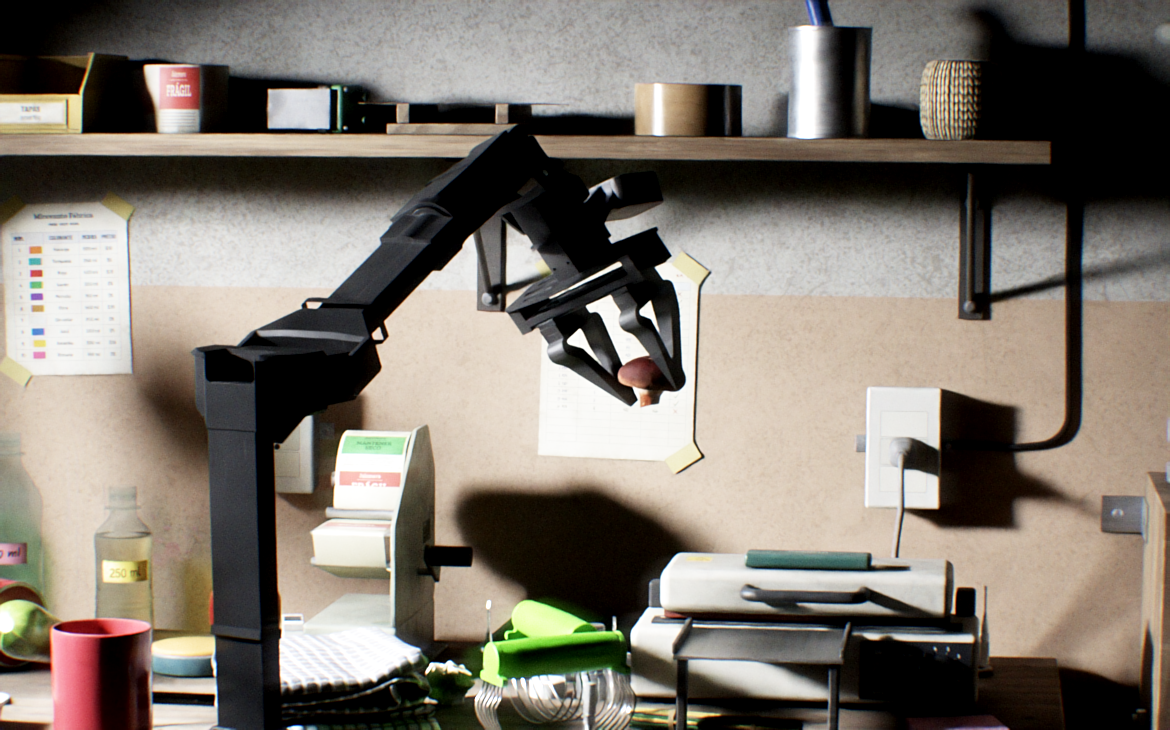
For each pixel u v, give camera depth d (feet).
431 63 9.153
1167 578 7.977
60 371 9.396
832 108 8.508
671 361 7.232
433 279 9.205
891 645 8.109
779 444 9.091
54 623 8.380
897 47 8.944
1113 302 8.911
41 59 9.244
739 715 7.805
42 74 9.248
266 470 6.336
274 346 6.575
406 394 9.246
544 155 7.186
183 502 9.378
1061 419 8.961
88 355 9.378
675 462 9.134
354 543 8.478
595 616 9.126
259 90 9.237
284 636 8.004
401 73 9.169
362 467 8.763
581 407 9.164
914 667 8.105
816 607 8.166
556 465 9.196
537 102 9.115
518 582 9.242
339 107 8.825
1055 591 9.004
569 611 9.226
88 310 9.367
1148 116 8.852
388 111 9.184
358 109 8.899
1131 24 8.837
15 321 9.405
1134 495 8.947
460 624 9.279
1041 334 8.950
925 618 8.177
